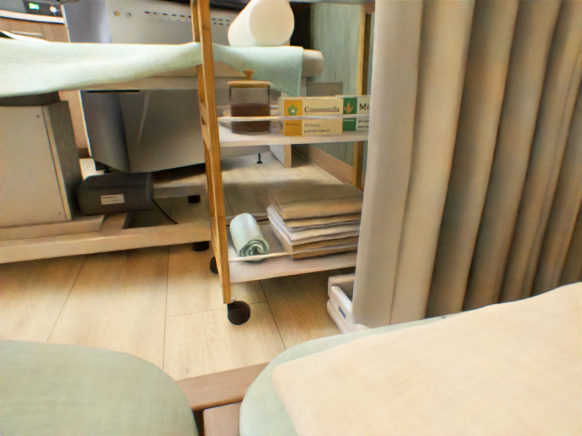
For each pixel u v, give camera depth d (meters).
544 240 0.546
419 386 0.165
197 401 0.331
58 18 2.321
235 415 0.320
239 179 2.193
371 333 0.326
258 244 0.933
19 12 2.335
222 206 0.815
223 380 0.354
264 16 1.138
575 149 0.497
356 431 0.159
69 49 0.958
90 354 0.258
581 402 0.140
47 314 0.967
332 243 0.983
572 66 0.448
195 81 1.126
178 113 2.051
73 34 2.029
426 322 0.342
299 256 0.966
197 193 1.778
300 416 0.183
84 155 2.682
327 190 1.078
